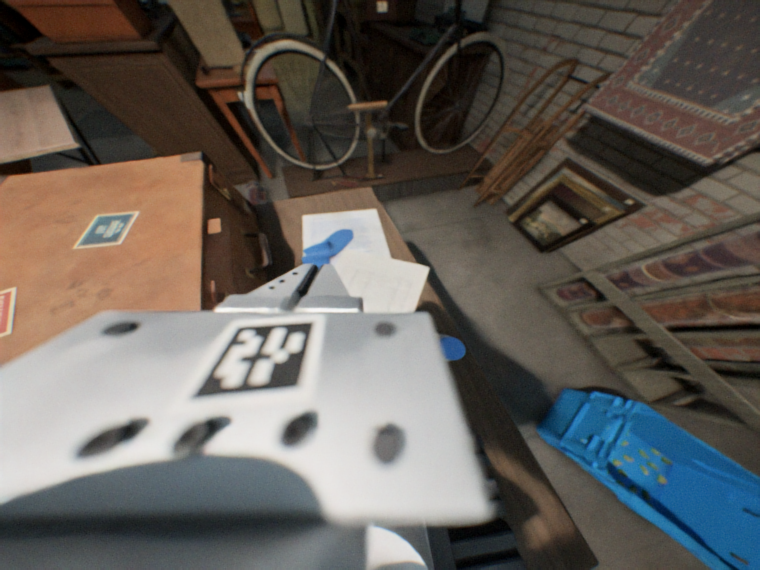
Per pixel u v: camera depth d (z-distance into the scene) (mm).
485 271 1280
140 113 1153
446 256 1340
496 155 1564
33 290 210
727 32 502
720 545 598
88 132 2165
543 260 1333
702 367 682
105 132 2170
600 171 1033
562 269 1296
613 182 1003
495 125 1481
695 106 576
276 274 402
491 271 1281
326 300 72
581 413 772
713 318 665
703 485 708
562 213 1193
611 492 758
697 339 832
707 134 575
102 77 995
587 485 767
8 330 188
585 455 642
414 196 1667
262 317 54
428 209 1584
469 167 1566
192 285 216
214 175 364
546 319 1116
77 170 323
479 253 1357
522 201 1433
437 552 190
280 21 4377
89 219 266
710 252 622
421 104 1238
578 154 1091
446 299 1173
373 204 518
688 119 593
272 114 2464
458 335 343
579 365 992
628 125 705
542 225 1314
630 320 874
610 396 757
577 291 1045
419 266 414
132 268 226
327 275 91
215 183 338
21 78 3011
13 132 730
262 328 50
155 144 1311
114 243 244
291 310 76
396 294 381
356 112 1187
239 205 398
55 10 813
